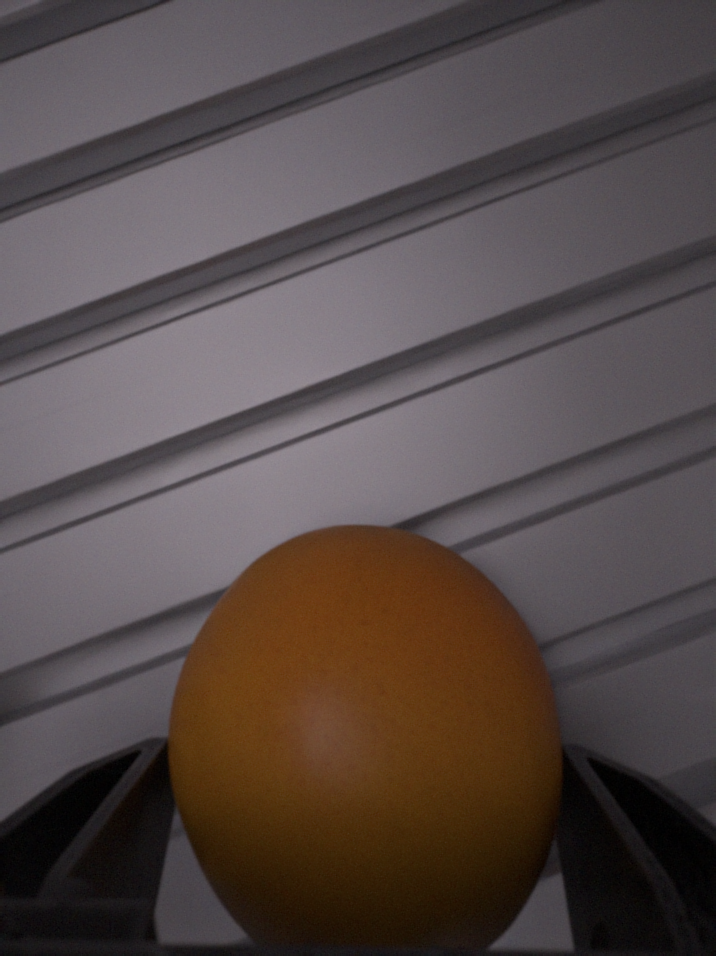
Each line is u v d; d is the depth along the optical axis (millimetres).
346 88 174
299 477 156
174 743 104
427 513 156
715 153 160
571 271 158
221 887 97
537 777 97
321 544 112
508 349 170
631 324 158
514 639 105
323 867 87
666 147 160
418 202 168
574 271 158
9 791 153
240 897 93
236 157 161
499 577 154
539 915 150
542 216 159
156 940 57
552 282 158
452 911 90
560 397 157
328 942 89
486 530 167
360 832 87
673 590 154
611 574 154
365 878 87
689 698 153
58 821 102
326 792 88
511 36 162
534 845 97
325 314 158
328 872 87
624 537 155
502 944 150
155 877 111
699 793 158
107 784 108
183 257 159
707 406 156
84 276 159
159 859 113
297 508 156
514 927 150
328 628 97
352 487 156
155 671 154
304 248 172
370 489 156
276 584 107
